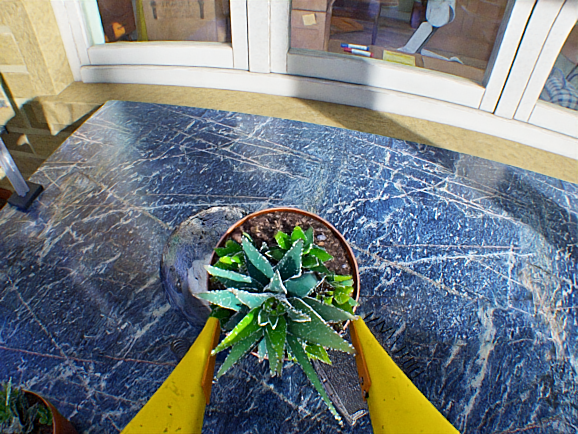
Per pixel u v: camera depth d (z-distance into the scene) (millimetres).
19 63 870
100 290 435
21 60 860
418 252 493
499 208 560
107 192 567
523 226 531
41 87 920
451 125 818
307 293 172
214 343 142
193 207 546
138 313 416
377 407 110
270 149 652
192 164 619
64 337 382
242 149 650
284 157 636
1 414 217
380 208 552
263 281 186
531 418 318
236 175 599
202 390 119
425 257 487
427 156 653
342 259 205
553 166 729
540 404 328
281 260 177
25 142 1160
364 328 148
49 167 616
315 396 355
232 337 144
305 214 208
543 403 329
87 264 463
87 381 347
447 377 364
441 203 564
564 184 618
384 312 427
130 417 325
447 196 576
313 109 837
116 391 344
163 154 639
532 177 626
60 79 928
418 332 407
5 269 445
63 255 471
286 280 177
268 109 832
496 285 451
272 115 813
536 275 461
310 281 167
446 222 534
